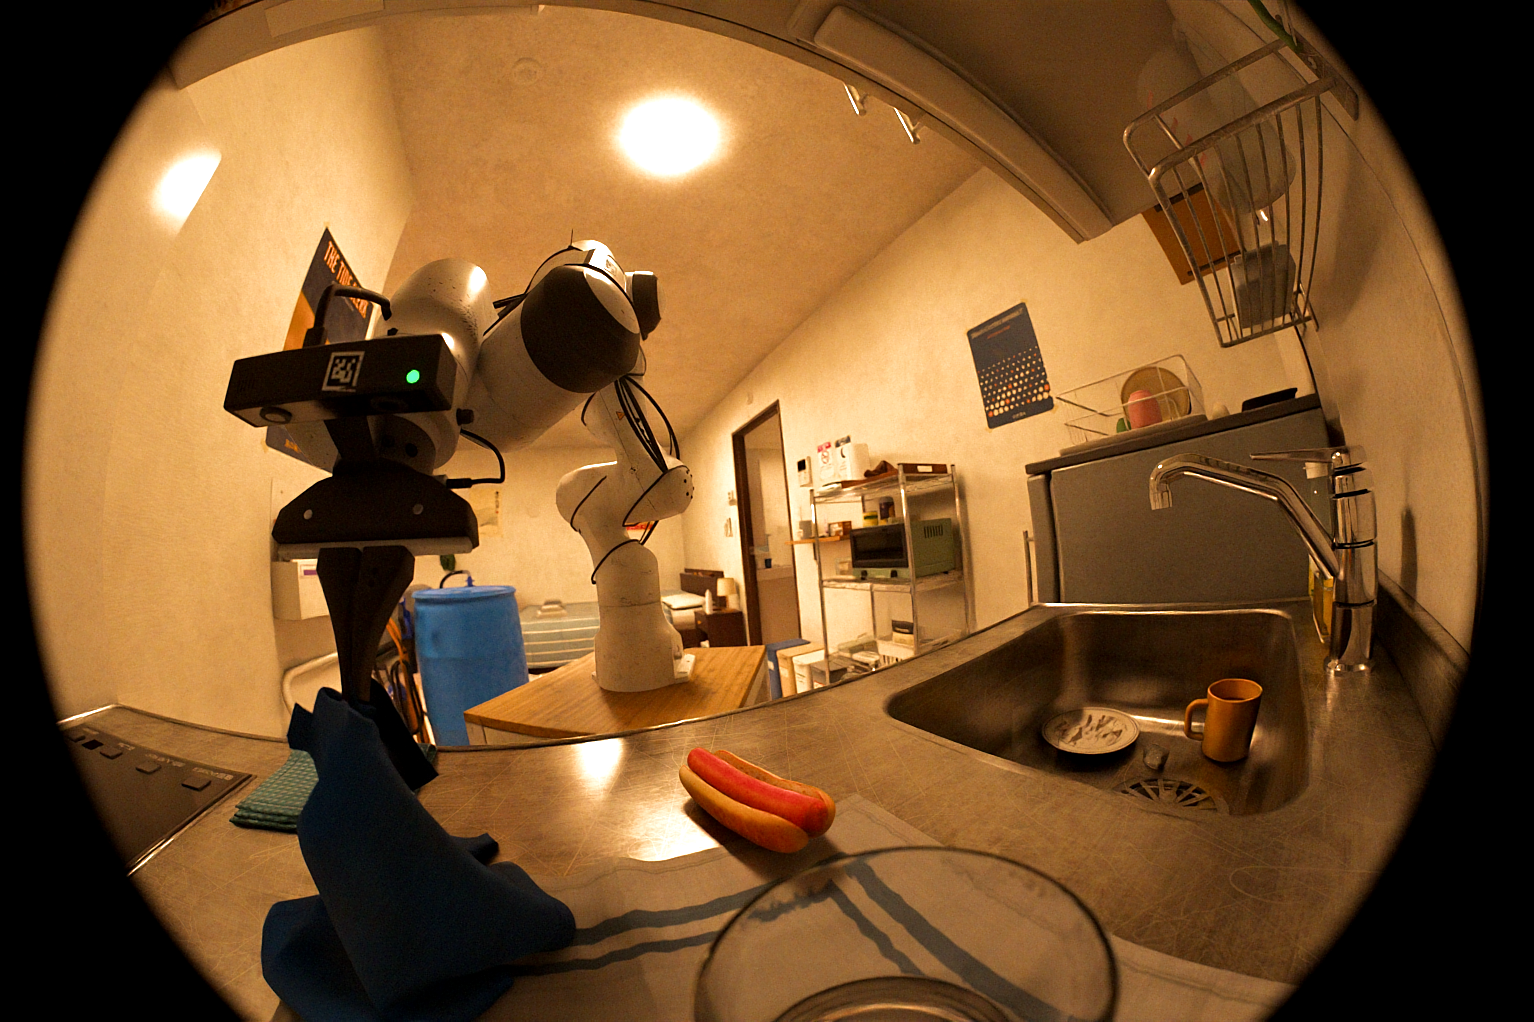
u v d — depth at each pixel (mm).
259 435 455
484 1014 54
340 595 136
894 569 1441
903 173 1280
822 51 263
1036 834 147
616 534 685
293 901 55
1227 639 322
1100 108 255
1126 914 71
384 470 171
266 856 71
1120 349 892
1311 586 204
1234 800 177
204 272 218
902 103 325
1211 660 339
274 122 222
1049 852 130
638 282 587
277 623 480
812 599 2546
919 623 1727
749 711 408
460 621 1367
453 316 226
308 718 94
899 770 254
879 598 1978
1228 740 240
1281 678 216
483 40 533
